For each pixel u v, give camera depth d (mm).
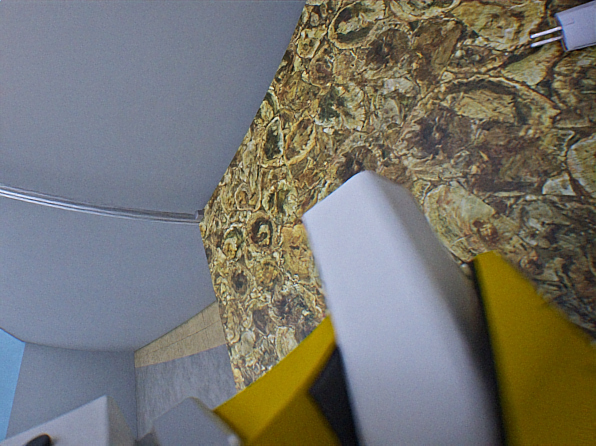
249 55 527
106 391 3136
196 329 1844
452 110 130
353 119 270
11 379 2696
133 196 777
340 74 299
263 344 325
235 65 541
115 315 1729
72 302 1460
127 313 1697
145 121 612
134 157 679
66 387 2970
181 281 1293
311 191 336
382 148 217
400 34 188
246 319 400
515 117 76
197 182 768
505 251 71
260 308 373
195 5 448
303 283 297
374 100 235
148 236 934
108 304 1502
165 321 2017
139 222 868
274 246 394
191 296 1520
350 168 266
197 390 1441
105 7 432
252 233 475
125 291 1329
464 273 96
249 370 326
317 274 276
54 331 2323
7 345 3234
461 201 114
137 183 742
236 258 509
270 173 460
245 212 522
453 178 125
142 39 485
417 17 162
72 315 1720
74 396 2863
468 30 108
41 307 1574
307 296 279
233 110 618
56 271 1104
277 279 358
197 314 1919
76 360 3540
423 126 163
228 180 638
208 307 1767
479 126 104
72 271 1106
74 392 2933
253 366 322
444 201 130
